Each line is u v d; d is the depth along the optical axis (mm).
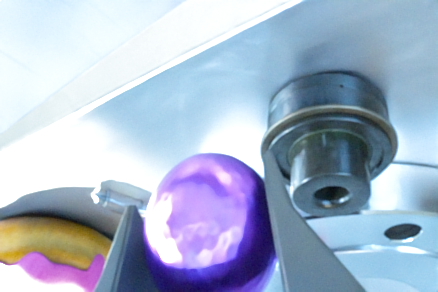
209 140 267
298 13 209
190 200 166
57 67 170
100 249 317
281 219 160
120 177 287
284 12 208
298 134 234
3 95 178
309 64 231
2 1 148
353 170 230
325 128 232
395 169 290
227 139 267
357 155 234
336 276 139
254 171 183
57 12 153
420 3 209
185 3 235
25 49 163
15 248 293
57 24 157
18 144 261
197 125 258
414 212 283
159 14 157
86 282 304
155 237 168
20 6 150
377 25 216
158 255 167
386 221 287
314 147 232
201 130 261
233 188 170
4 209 306
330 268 142
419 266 330
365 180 233
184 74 231
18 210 308
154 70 229
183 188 168
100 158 273
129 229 177
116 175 286
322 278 140
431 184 292
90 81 248
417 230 304
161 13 157
